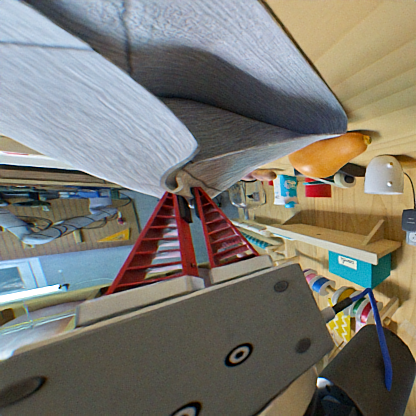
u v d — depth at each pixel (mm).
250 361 60
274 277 80
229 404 52
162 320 56
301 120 151
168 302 68
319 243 438
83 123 78
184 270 77
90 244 1552
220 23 68
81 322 55
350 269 393
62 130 77
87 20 55
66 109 73
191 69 90
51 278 1433
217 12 64
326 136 139
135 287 73
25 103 69
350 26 71
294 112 137
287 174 487
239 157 106
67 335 53
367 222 487
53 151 82
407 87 108
